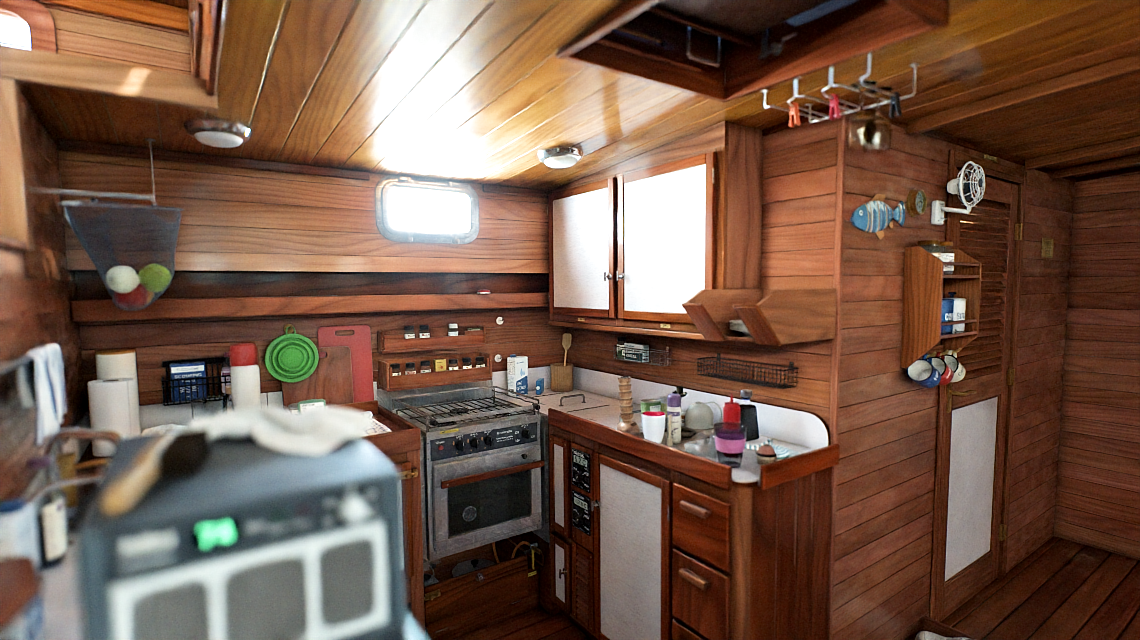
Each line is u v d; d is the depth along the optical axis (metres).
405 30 1.227
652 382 2.555
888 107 1.855
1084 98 1.858
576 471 2.270
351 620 0.665
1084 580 2.804
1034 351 2.916
